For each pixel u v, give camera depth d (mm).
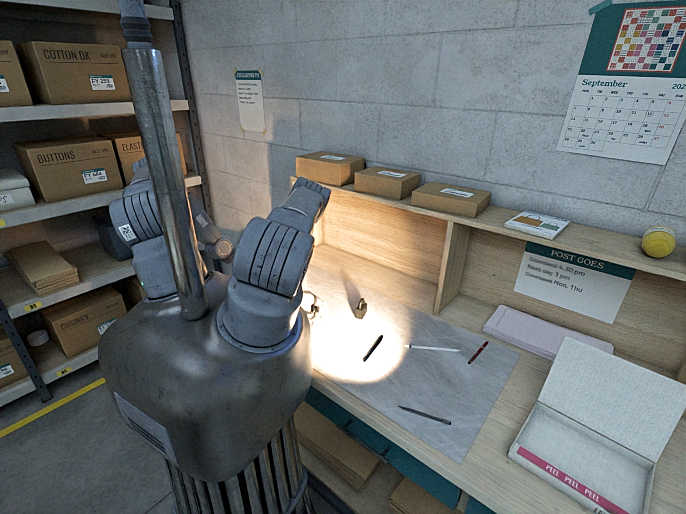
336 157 1471
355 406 924
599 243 946
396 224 1498
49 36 1995
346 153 1556
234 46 1772
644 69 867
